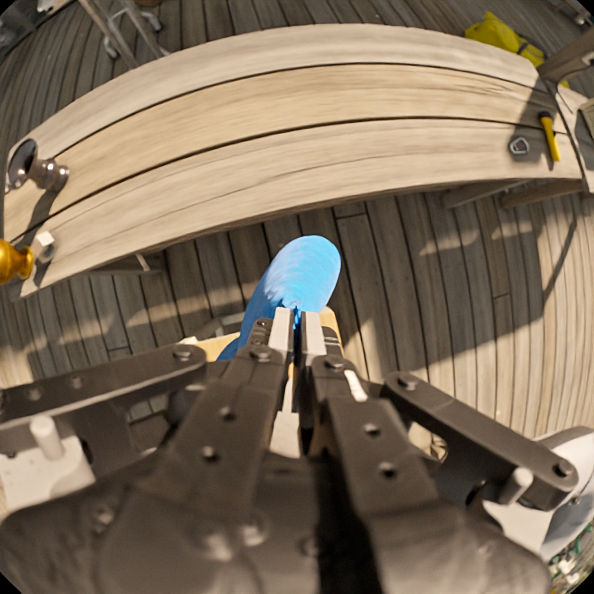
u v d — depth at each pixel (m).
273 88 0.492
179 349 0.064
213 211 0.507
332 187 0.514
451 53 0.495
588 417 1.386
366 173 0.514
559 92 0.551
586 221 1.240
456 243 1.202
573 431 0.753
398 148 0.512
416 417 0.058
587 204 1.233
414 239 1.192
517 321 1.251
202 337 0.802
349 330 1.210
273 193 0.510
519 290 1.239
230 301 1.178
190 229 0.508
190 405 0.063
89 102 0.468
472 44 0.493
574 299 1.271
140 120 0.483
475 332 1.241
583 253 1.254
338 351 0.091
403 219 1.184
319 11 1.074
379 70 0.496
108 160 0.486
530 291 1.244
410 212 1.183
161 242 0.509
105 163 0.486
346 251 1.185
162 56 0.789
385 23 1.099
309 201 0.514
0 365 1.137
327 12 1.076
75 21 0.944
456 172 0.521
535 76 0.506
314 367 0.070
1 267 0.373
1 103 0.968
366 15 1.085
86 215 0.493
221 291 1.174
